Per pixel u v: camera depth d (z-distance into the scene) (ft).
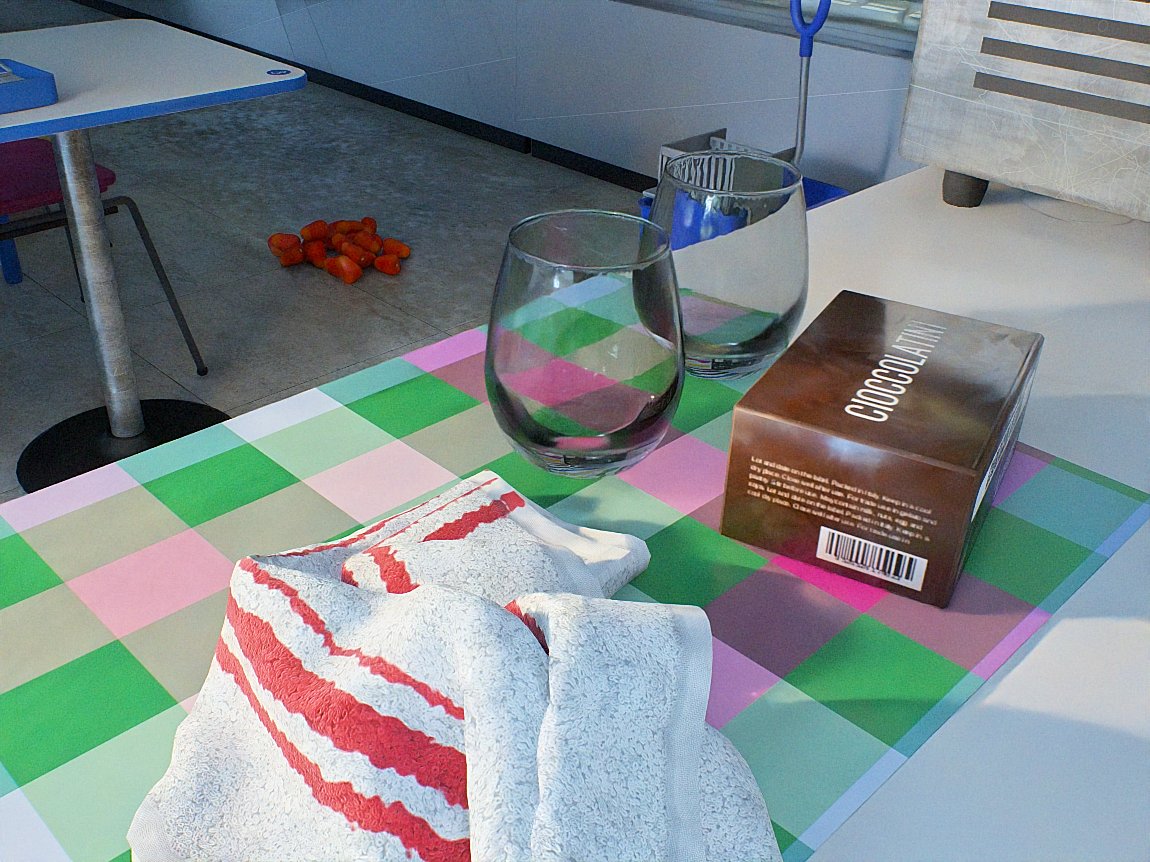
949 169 2.542
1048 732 1.182
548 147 12.783
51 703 1.170
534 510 1.395
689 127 10.981
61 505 1.478
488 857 0.889
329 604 1.086
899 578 1.349
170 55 6.257
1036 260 2.361
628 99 11.419
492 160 12.867
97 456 6.976
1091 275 2.297
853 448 1.303
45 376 8.090
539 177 12.380
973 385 1.421
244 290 9.507
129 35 6.673
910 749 1.150
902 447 1.283
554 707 0.945
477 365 1.860
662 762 0.981
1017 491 1.577
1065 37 2.260
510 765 0.928
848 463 1.315
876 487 1.310
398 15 13.576
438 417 1.708
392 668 1.008
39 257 9.996
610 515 1.496
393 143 13.331
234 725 1.110
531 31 12.070
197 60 6.172
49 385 7.976
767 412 1.346
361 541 1.358
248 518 1.466
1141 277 2.296
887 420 1.337
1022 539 1.476
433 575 1.200
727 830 0.980
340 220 10.516
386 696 1.002
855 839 1.055
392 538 1.314
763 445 1.363
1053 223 2.564
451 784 0.989
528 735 0.945
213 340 8.671
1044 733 1.181
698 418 1.729
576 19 11.551
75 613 1.293
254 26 15.947
